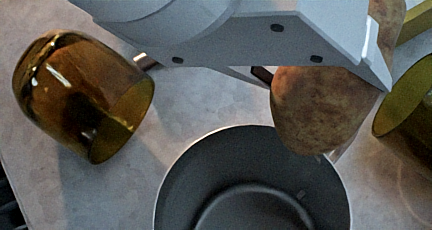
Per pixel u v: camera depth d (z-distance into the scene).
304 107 0.570
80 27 0.821
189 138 0.796
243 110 0.799
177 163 0.651
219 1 0.433
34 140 0.800
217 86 0.805
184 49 0.516
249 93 0.802
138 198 0.786
